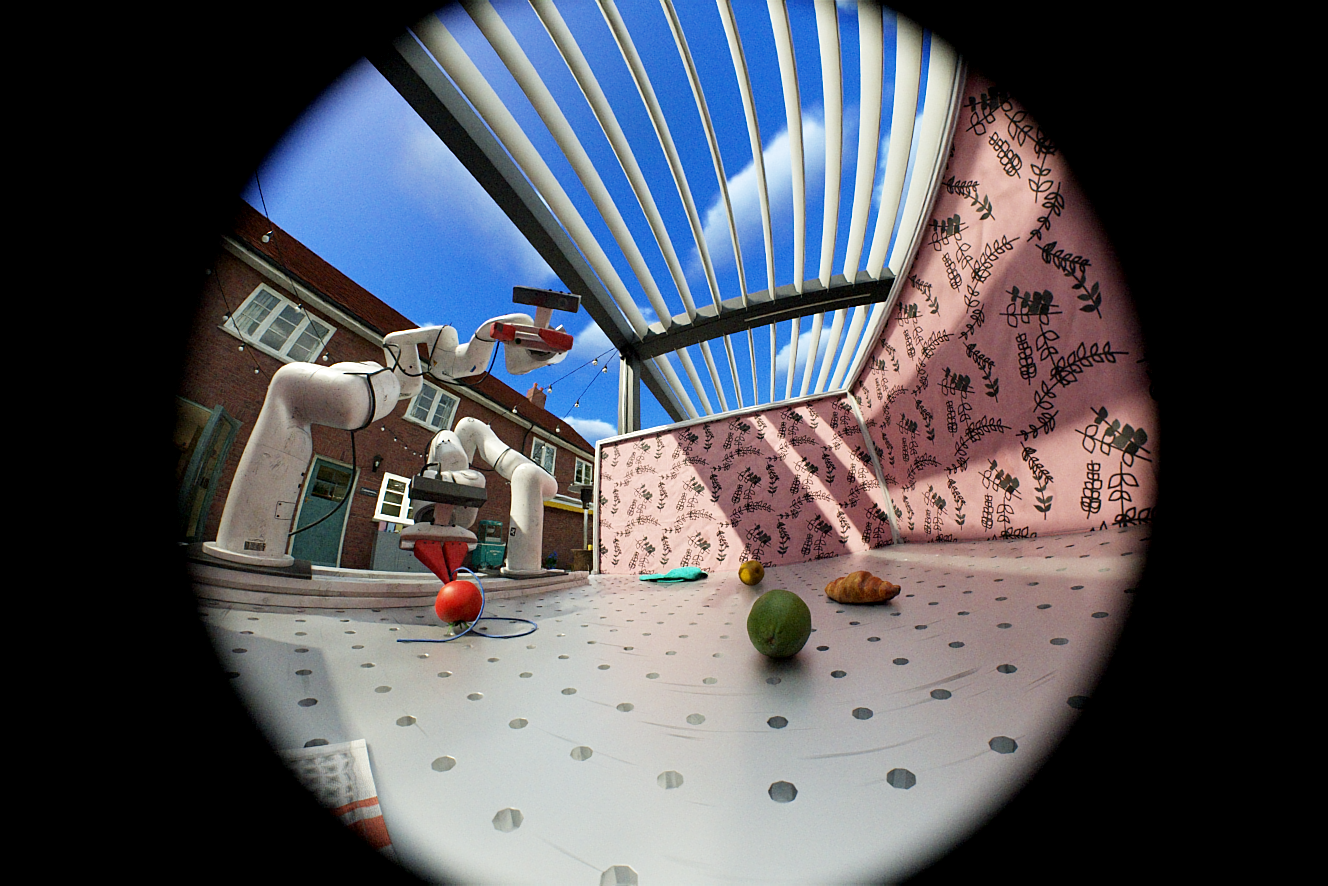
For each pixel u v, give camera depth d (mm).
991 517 272
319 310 2133
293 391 150
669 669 175
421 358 4175
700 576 745
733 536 854
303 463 168
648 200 919
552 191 806
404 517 3697
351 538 2591
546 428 8215
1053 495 144
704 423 1059
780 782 52
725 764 68
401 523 3564
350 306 2679
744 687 134
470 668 141
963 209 172
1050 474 150
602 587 637
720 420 1038
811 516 779
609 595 525
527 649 202
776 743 75
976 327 250
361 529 2807
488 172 610
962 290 252
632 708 123
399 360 402
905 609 182
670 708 119
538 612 350
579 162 696
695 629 276
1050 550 115
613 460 1158
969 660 71
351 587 179
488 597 389
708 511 920
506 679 138
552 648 213
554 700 122
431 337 442
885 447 677
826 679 120
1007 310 178
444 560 266
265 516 103
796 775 53
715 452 995
